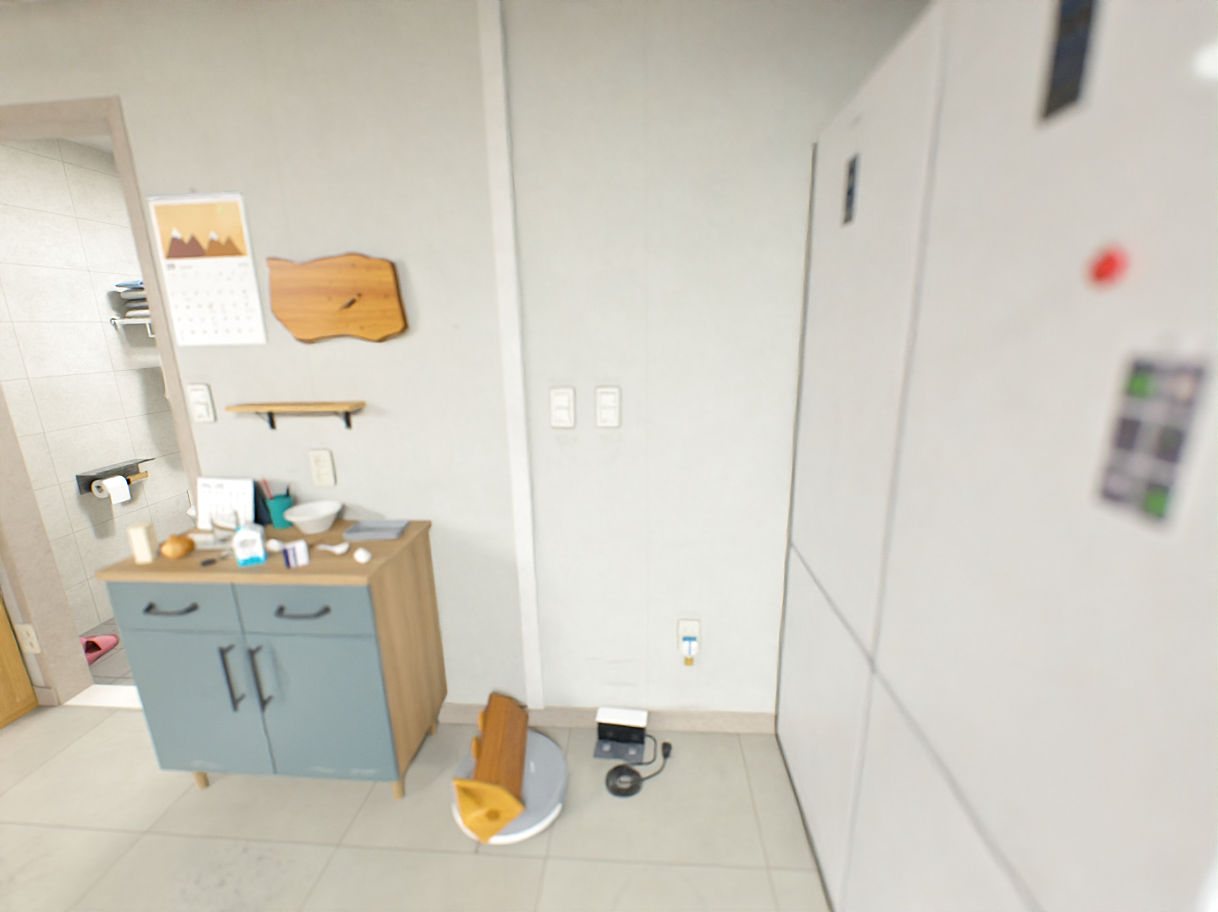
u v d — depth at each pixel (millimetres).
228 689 1421
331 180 1494
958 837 737
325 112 1450
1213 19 395
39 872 1398
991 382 666
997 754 654
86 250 2576
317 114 1452
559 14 1352
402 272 1545
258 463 1733
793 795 1598
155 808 1592
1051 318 565
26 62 1469
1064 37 539
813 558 1392
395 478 1712
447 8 1366
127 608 1430
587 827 1510
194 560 1457
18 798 1630
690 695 1842
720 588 1730
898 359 914
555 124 1418
